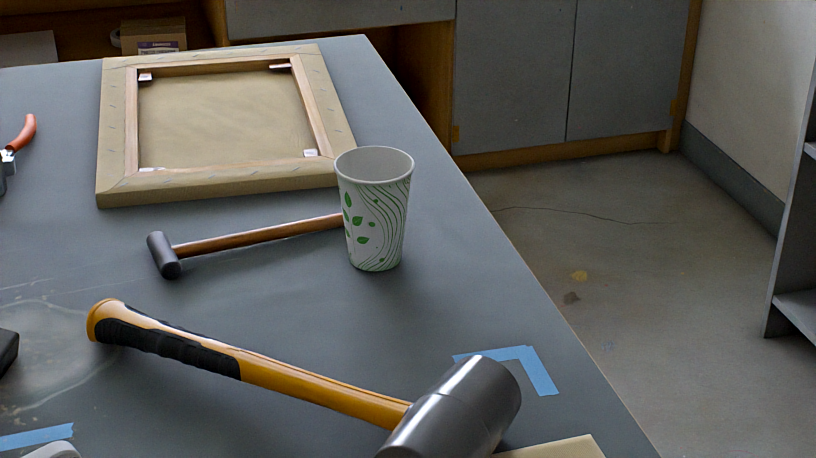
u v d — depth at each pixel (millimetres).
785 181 2879
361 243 1110
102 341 1001
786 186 2877
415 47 3302
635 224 2987
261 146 1364
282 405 947
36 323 1047
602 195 3125
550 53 3050
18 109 1457
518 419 934
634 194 3131
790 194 2367
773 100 2881
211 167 1283
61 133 1397
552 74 3085
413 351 1013
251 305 1075
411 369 990
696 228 2972
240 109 1459
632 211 3048
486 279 1117
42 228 1197
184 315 1060
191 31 3066
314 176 1271
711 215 3033
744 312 2638
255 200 1253
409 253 1158
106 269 1128
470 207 1243
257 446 903
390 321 1053
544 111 3137
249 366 932
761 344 2530
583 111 3174
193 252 1136
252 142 1373
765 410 2332
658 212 3044
